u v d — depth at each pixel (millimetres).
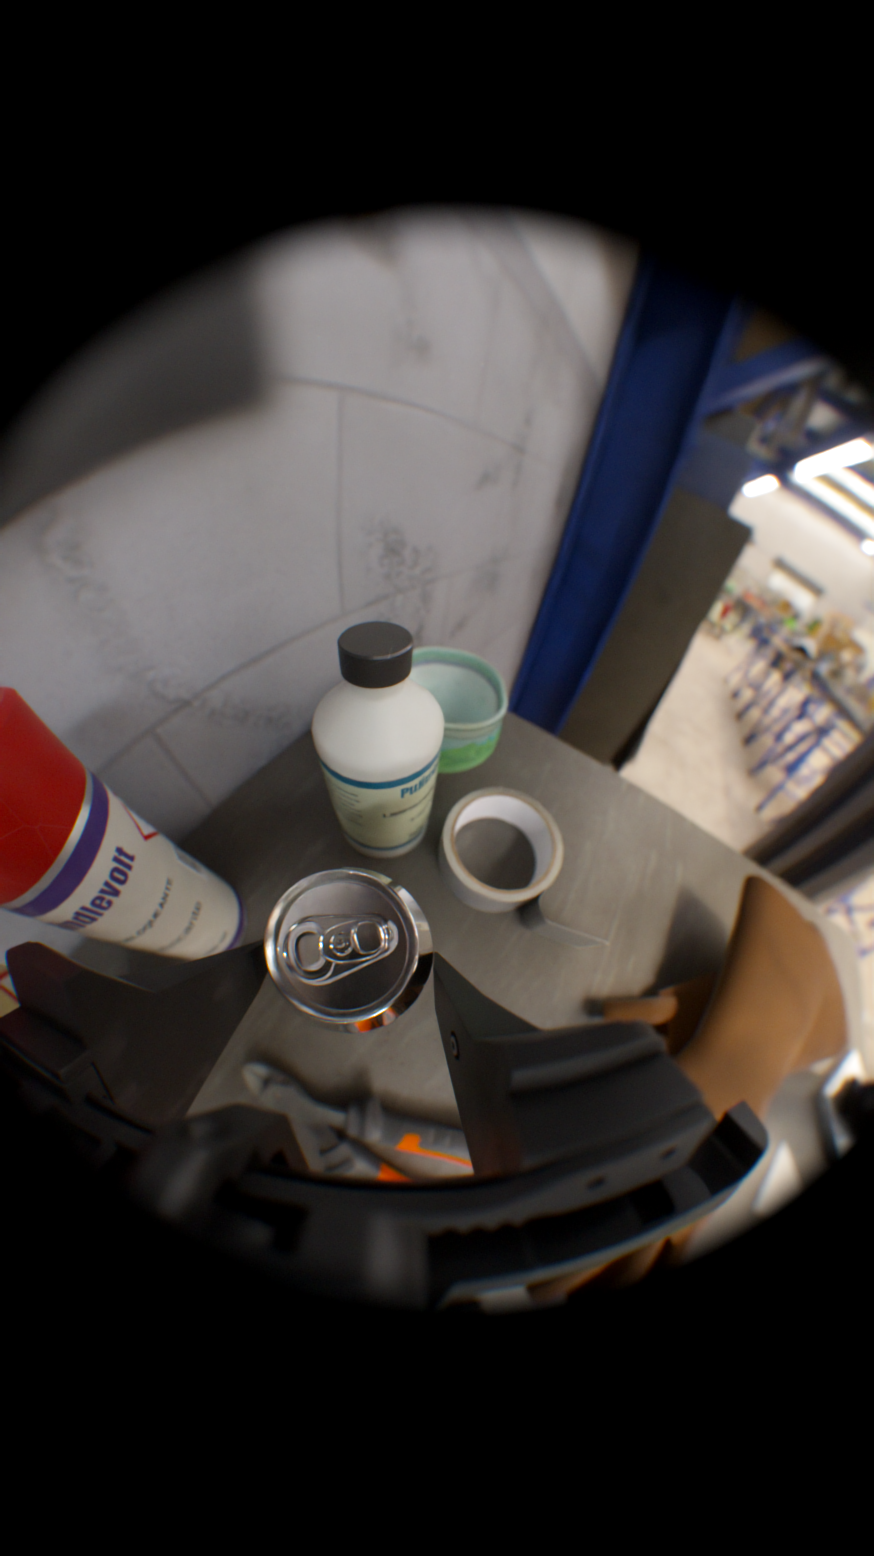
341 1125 100
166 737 170
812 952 132
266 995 153
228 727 221
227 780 244
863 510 3531
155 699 151
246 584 171
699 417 313
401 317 96
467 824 264
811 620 9343
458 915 213
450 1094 130
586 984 185
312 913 95
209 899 139
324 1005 76
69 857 55
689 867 258
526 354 193
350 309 75
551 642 1055
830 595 7939
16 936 79
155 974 50
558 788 302
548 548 676
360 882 107
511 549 503
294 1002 72
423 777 167
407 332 109
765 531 8619
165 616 132
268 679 236
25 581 53
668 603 871
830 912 1015
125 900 79
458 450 245
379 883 103
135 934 86
